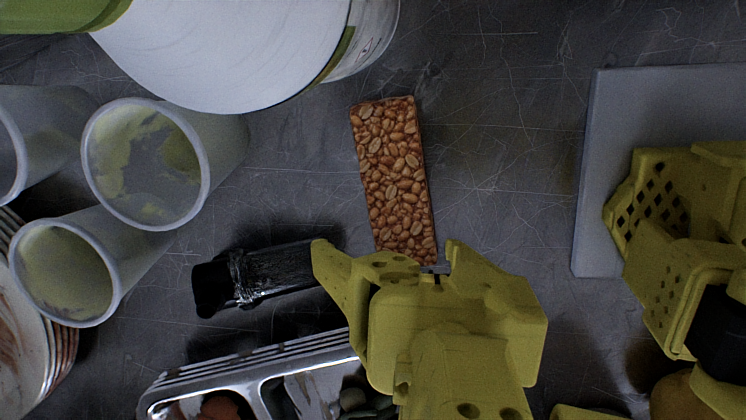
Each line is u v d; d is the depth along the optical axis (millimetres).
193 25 114
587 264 330
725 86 280
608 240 322
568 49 299
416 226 340
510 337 177
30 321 376
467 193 341
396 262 193
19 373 404
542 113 314
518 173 330
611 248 323
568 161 322
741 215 235
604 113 295
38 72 360
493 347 138
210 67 129
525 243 347
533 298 186
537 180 330
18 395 409
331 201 359
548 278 353
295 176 357
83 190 390
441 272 365
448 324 175
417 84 320
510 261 354
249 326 411
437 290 173
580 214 322
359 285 203
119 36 111
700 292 220
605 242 323
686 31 286
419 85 320
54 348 390
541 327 175
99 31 111
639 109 291
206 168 262
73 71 356
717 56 288
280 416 388
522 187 333
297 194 362
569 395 385
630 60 296
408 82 321
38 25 81
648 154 283
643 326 355
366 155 328
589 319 360
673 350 232
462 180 338
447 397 119
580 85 305
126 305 425
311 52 145
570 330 365
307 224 369
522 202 337
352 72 268
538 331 175
